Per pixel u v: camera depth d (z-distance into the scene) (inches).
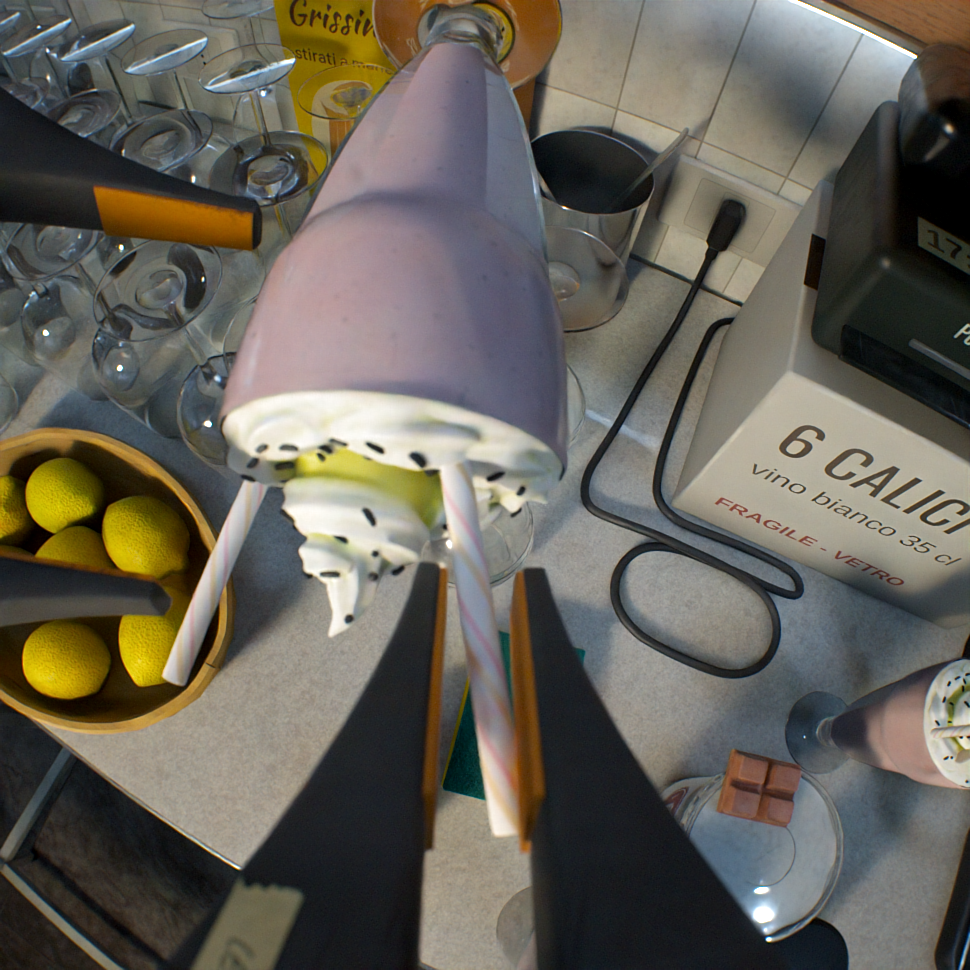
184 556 15.24
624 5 14.18
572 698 2.78
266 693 15.14
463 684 15.71
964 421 9.74
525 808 2.53
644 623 16.75
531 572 3.64
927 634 17.07
